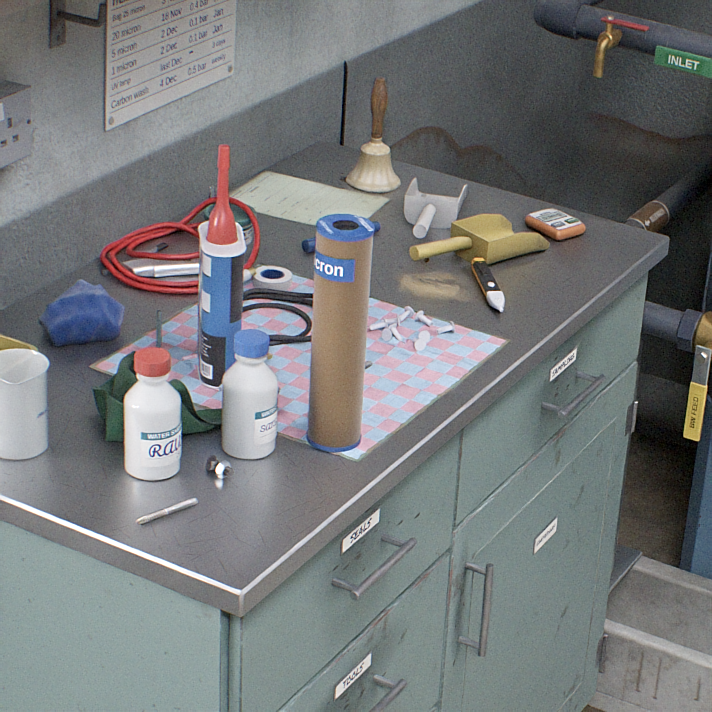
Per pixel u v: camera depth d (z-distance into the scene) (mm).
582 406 2683
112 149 2487
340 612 2124
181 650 1946
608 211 4009
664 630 3355
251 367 2050
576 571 2855
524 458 2527
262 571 1896
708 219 3917
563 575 2804
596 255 2690
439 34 3280
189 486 2021
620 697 3197
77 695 2045
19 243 2356
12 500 1955
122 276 2437
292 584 1994
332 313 2043
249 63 2742
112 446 2076
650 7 3794
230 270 2152
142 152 2554
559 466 2658
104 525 1934
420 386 2277
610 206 4003
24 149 2249
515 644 2692
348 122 3069
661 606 3339
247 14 2698
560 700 2958
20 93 2210
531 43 3651
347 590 2075
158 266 2460
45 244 2407
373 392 2252
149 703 1998
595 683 3107
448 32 3310
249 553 1921
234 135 2760
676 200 3490
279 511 1999
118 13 2406
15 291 2375
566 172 4001
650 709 3180
